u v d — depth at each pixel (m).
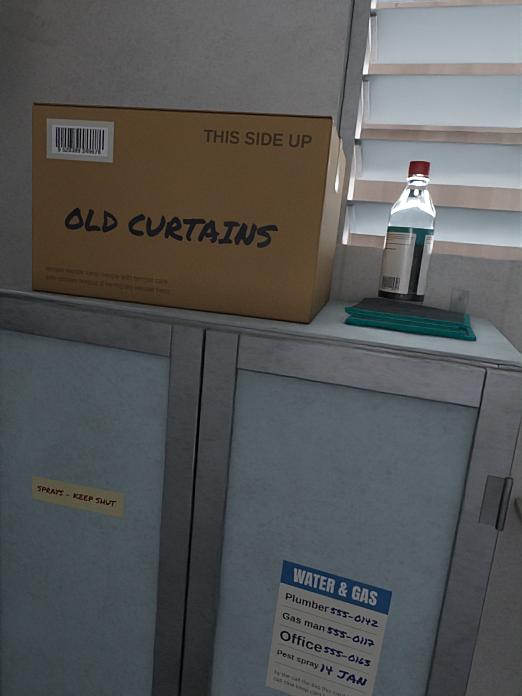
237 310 0.686
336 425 0.610
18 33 1.118
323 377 0.596
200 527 0.680
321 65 0.949
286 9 0.951
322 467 0.624
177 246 0.687
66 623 0.789
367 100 0.990
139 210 0.689
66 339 0.692
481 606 0.588
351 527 0.626
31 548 0.784
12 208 1.198
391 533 0.613
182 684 0.733
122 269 0.710
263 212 0.655
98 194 0.697
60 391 0.719
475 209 0.927
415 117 1.006
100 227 0.705
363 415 0.598
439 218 0.975
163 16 1.019
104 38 1.063
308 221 0.646
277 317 0.676
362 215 1.023
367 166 1.028
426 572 0.608
